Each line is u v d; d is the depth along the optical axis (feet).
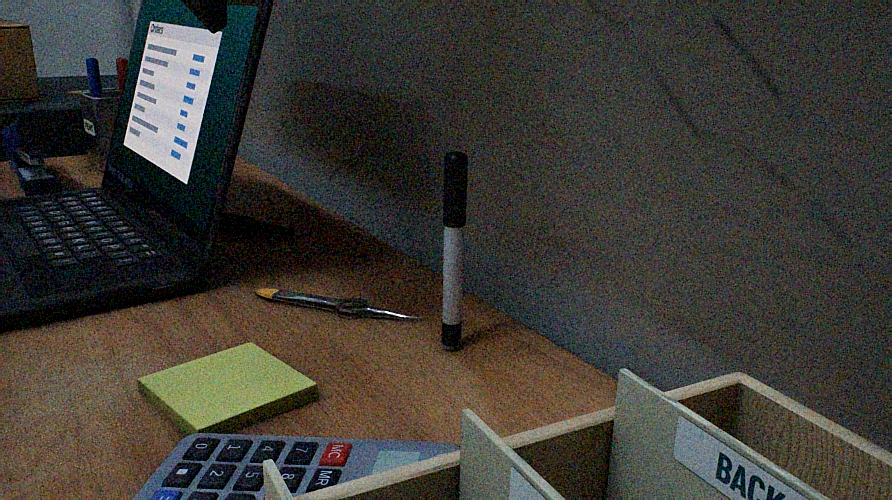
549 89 1.724
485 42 1.902
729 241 1.372
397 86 2.319
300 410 1.453
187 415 1.366
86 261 2.047
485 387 1.552
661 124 1.463
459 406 1.479
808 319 1.263
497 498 0.759
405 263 2.239
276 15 3.076
